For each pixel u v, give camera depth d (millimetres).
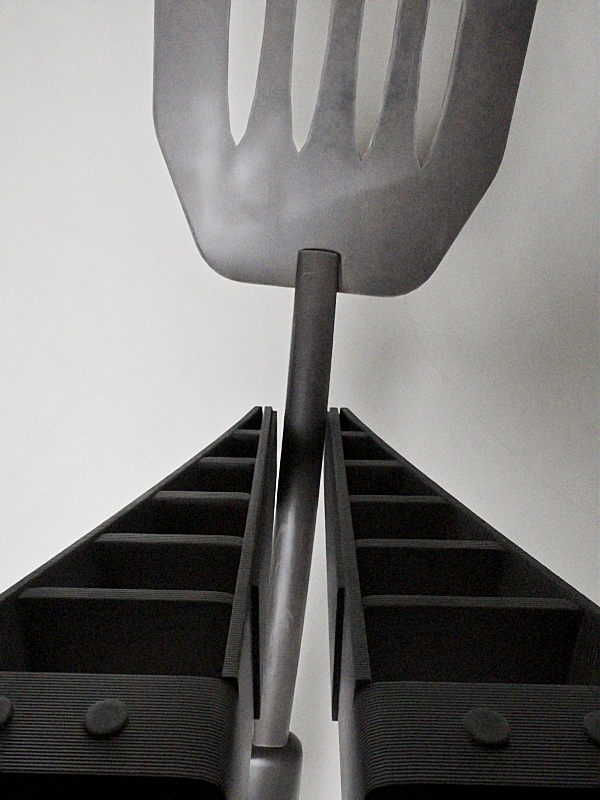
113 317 252
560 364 249
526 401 250
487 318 248
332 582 105
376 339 250
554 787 63
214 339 252
